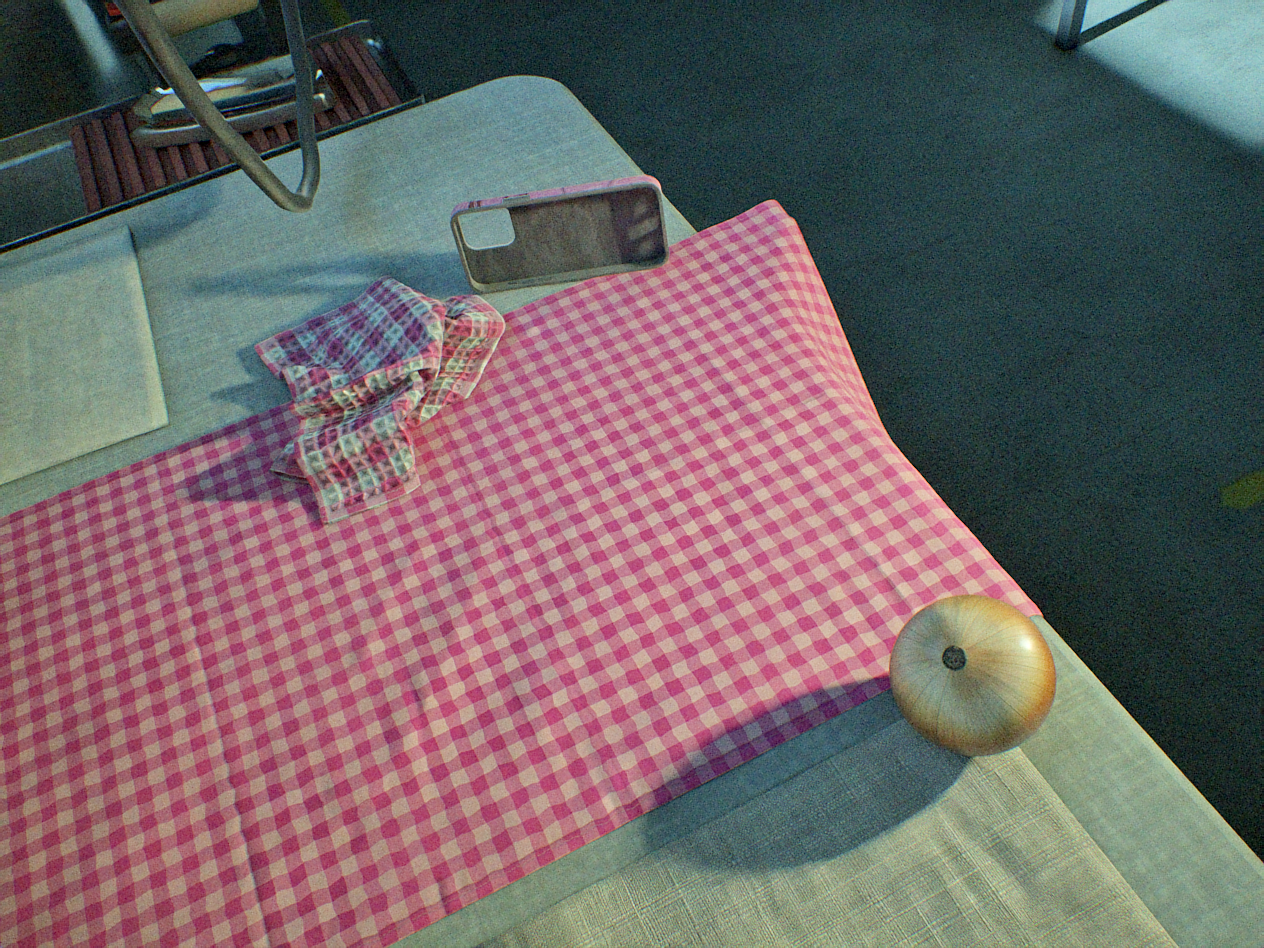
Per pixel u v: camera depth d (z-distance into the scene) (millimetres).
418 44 2998
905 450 1868
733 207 2363
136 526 751
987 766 572
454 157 1007
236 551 727
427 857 575
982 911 526
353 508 735
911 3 2840
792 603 652
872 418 803
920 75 2616
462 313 823
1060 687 598
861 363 2014
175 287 926
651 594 667
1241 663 1545
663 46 2841
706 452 737
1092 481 1781
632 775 592
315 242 945
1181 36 2597
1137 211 2204
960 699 532
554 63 2848
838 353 839
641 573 678
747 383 775
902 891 537
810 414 748
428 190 977
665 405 770
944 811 560
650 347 810
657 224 847
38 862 598
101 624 700
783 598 655
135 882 584
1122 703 1527
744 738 599
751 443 737
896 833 555
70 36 1278
